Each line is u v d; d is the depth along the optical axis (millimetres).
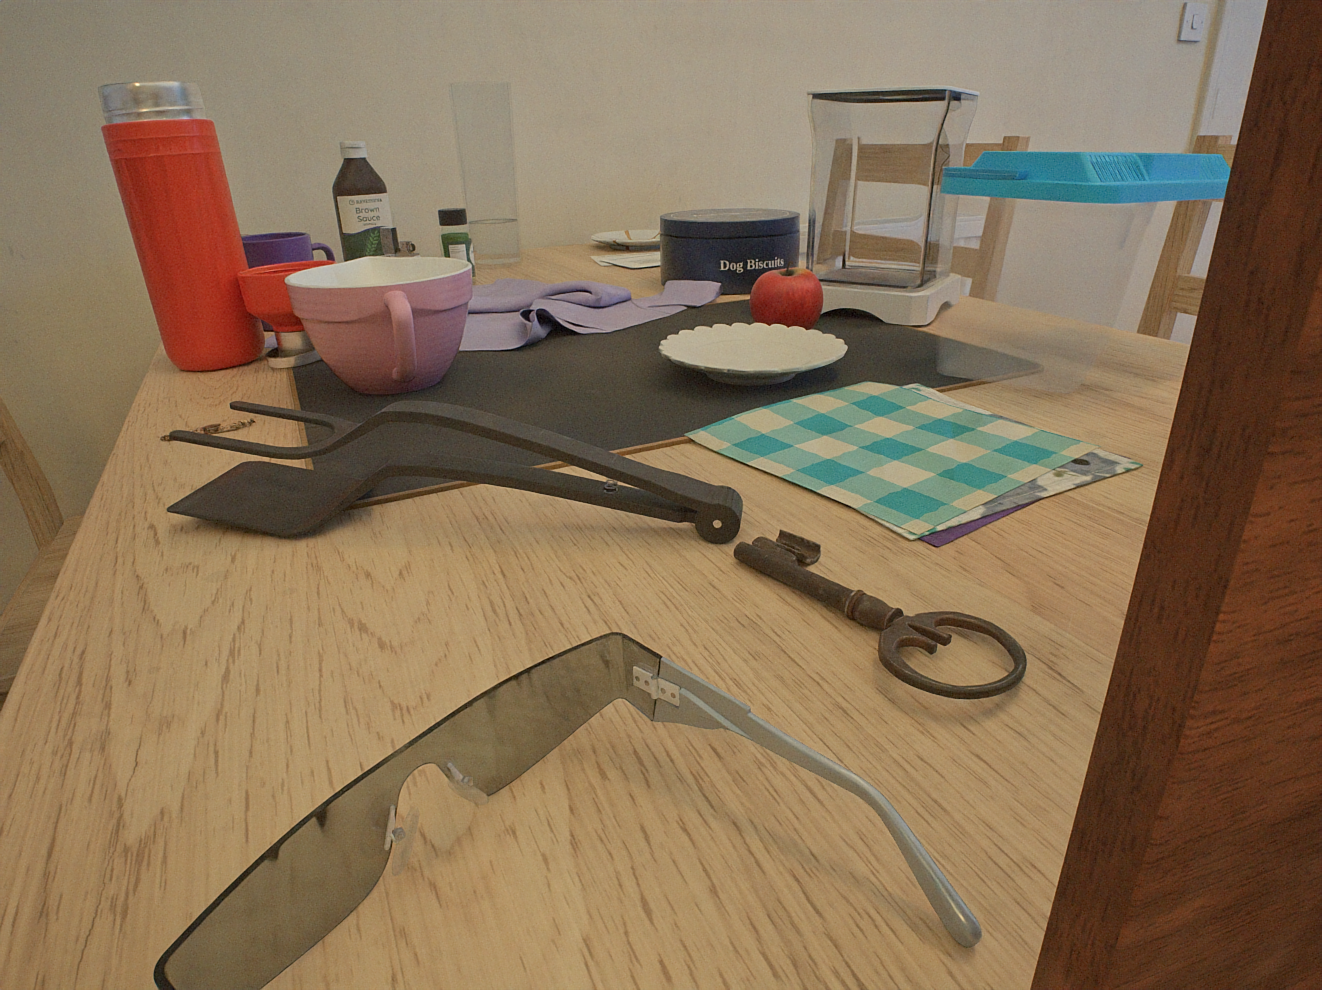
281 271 745
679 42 1461
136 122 630
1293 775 126
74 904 212
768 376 592
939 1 1660
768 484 455
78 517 1154
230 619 341
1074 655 301
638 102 1469
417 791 248
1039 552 374
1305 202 86
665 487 385
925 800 239
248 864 224
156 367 742
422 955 197
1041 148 1920
